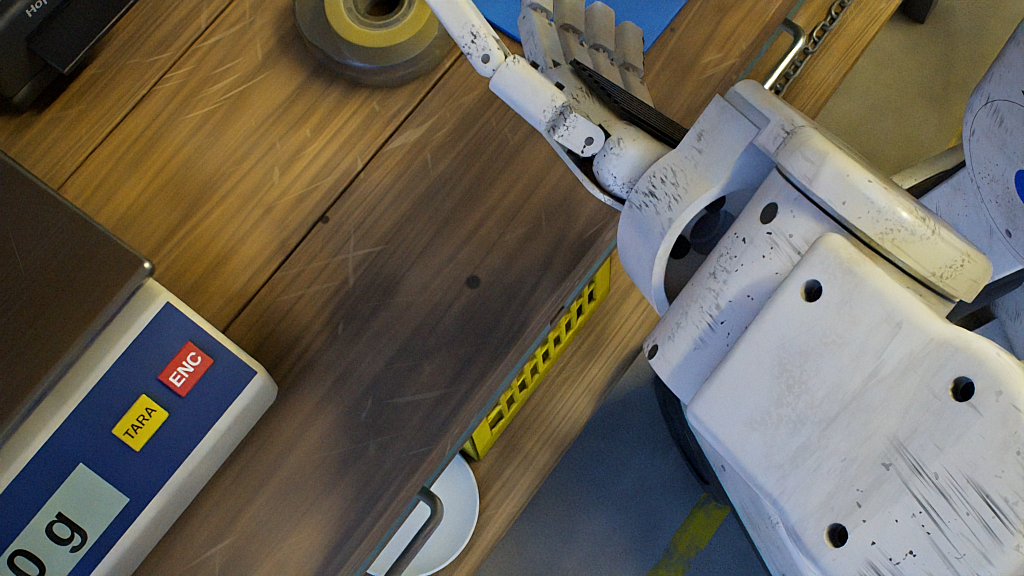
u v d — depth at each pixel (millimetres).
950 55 1796
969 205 993
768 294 395
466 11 486
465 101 790
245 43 805
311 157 779
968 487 330
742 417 373
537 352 1357
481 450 1403
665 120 544
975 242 1012
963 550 328
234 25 810
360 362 737
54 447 649
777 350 370
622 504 1599
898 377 346
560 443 1434
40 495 646
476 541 1400
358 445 721
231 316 747
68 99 794
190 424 673
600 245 775
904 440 342
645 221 455
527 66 478
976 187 857
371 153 780
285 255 759
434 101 790
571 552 1580
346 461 718
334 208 768
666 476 1609
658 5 805
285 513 709
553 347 1411
